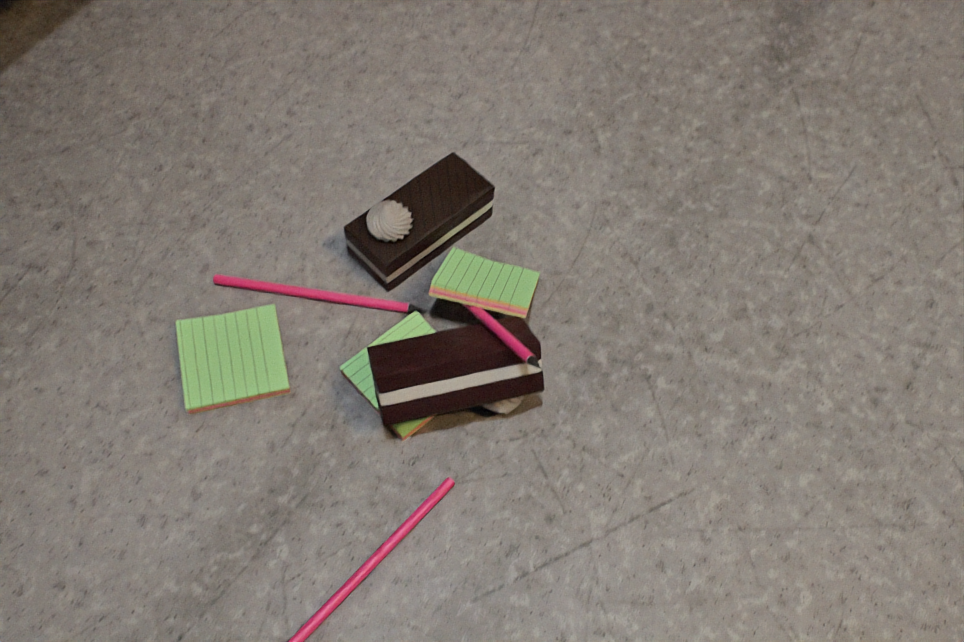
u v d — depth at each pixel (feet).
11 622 1.894
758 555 2.041
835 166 2.622
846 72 2.814
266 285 2.297
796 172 2.603
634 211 2.506
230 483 2.065
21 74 2.648
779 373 2.275
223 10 2.818
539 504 2.076
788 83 2.778
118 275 2.325
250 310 2.246
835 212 2.538
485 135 2.617
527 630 1.936
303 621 1.923
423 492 2.076
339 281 2.347
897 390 2.267
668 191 2.546
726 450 2.164
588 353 2.277
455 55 2.770
